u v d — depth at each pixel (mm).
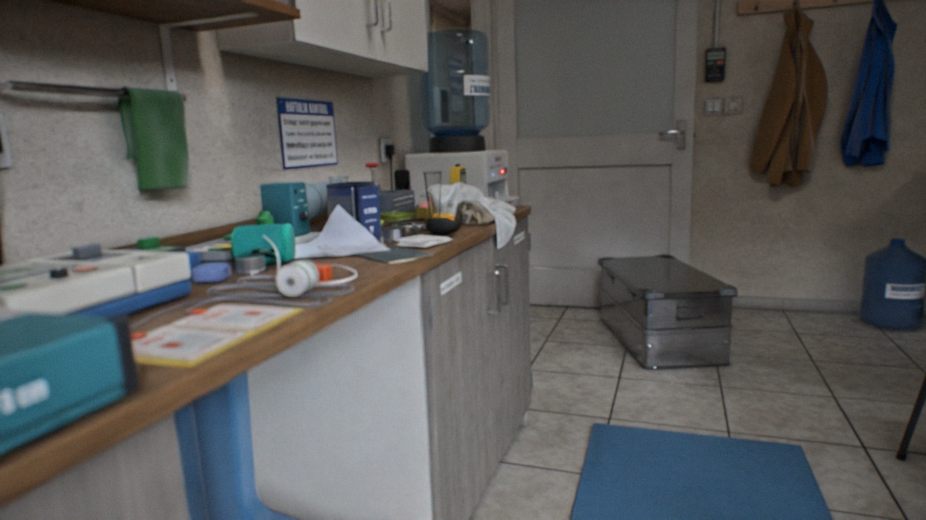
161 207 1248
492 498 1743
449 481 1370
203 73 1347
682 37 3161
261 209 1550
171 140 1178
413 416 1284
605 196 3473
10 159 954
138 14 1134
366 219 1350
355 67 1797
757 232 3397
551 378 2595
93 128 1098
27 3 980
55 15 1025
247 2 1082
